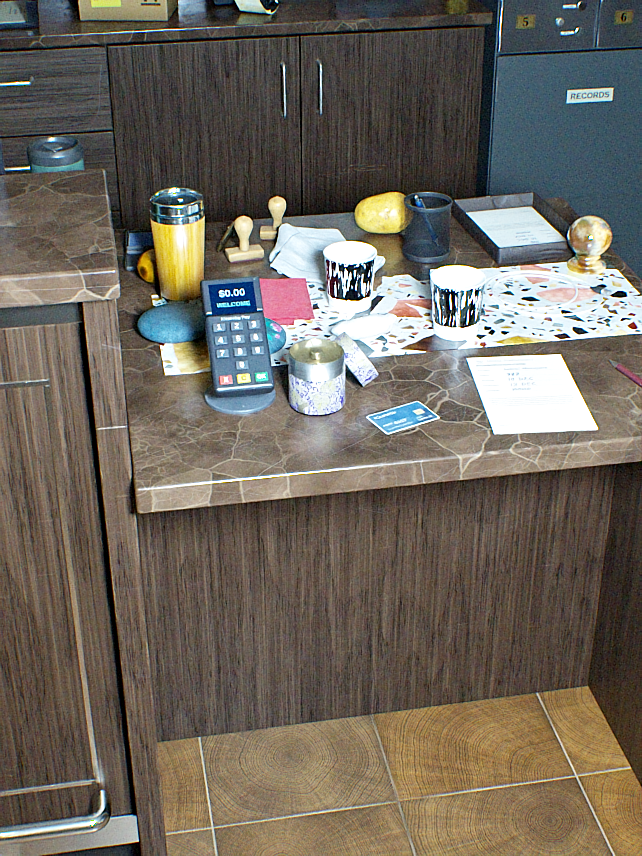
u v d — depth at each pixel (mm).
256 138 3430
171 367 1915
